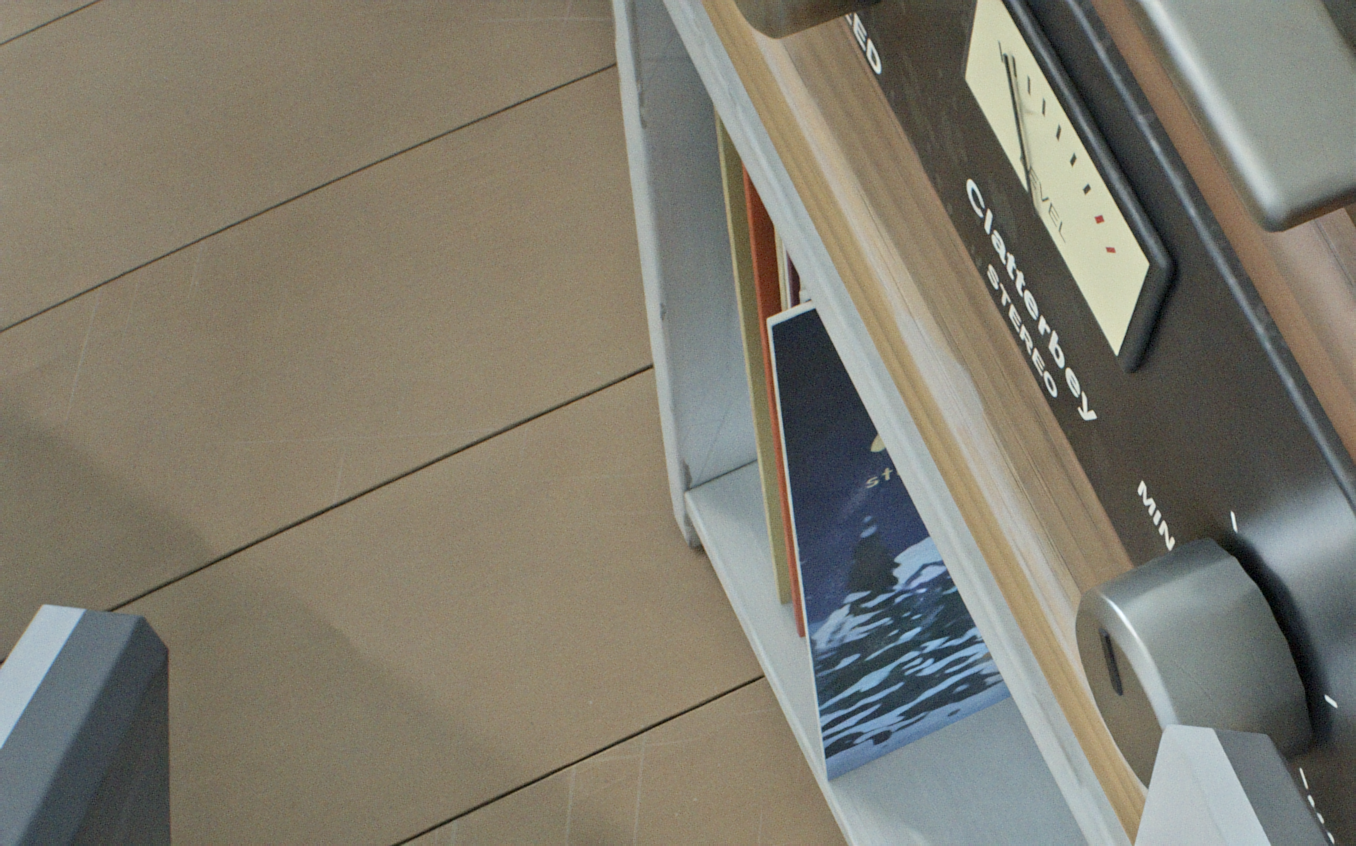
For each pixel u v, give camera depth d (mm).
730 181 583
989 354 302
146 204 913
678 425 781
